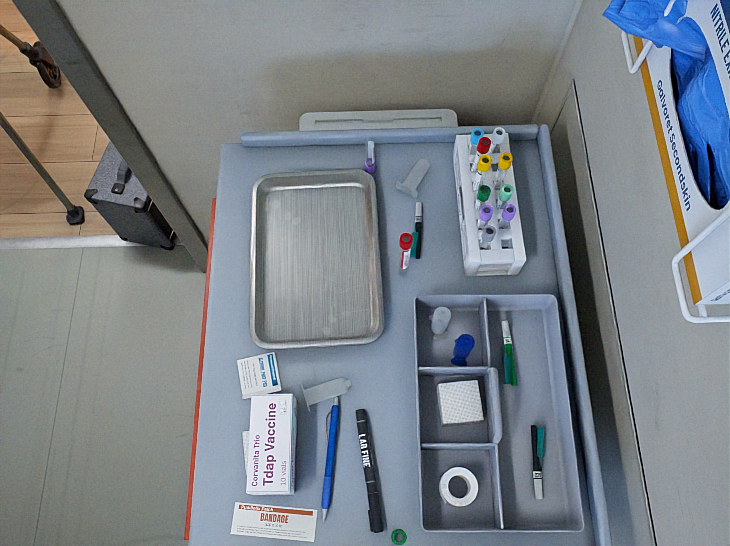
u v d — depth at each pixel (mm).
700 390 603
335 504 724
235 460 745
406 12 926
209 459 746
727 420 558
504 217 772
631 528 772
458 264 834
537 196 870
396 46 992
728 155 420
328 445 741
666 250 666
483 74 1058
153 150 1254
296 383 778
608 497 847
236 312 814
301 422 760
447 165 891
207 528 717
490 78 1068
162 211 1469
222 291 826
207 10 915
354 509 722
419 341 792
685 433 635
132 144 1209
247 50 994
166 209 1460
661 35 463
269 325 804
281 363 788
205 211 1501
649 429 718
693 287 441
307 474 737
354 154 901
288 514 720
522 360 780
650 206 701
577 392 748
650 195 701
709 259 419
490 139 847
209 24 941
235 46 985
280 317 807
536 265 831
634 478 759
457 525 710
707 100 434
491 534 709
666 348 671
